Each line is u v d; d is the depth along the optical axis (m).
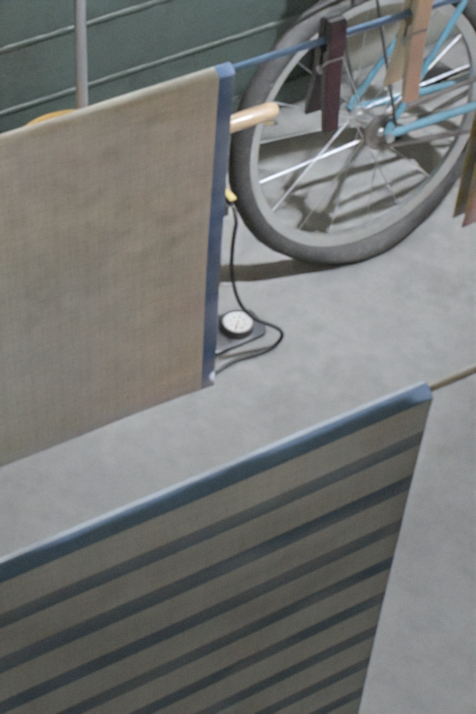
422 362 2.875
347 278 3.055
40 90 3.105
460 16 2.914
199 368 0.891
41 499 2.648
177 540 0.555
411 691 2.347
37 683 0.573
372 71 2.966
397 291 3.023
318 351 2.903
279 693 0.688
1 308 0.773
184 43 3.219
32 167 0.719
